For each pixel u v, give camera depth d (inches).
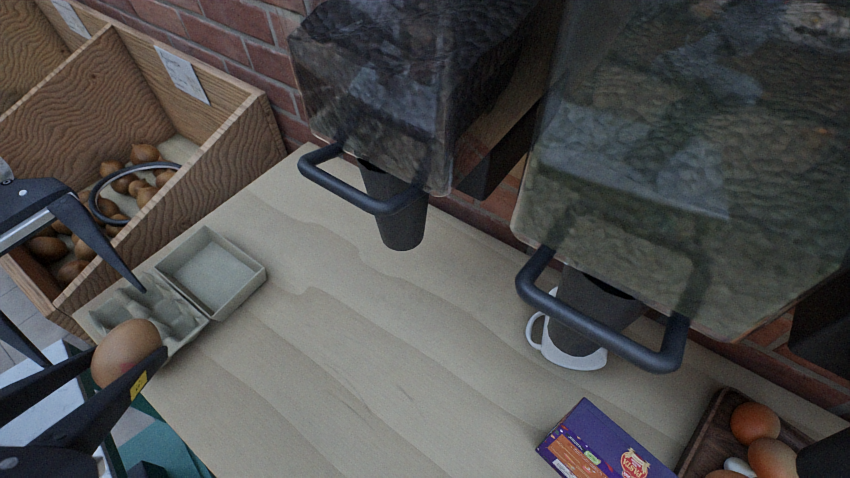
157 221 30.43
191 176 30.98
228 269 25.72
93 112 43.39
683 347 8.75
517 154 15.44
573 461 16.41
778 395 20.39
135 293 24.21
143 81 45.91
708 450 18.73
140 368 10.58
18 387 9.33
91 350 11.48
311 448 19.52
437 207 29.94
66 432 7.84
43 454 6.98
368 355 22.29
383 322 23.49
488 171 13.69
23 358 56.70
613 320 10.88
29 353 11.26
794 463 16.22
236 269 25.67
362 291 24.80
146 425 50.77
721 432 19.18
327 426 20.11
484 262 25.85
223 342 23.01
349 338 22.94
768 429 17.69
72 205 13.58
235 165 33.80
